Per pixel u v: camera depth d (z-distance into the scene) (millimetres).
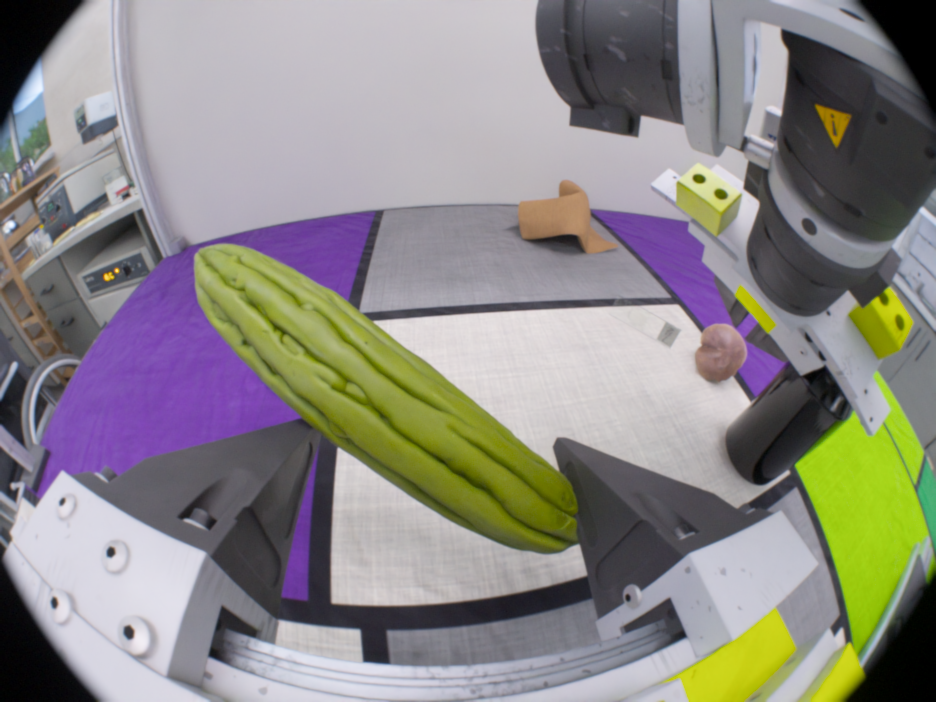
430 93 380
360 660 102
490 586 140
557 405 231
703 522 51
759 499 159
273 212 468
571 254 405
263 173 413
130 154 266
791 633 72
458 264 372
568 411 227
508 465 79
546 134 447
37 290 420
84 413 171
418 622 123
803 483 158
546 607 130
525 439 210
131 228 767
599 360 266
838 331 76
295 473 67
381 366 78
